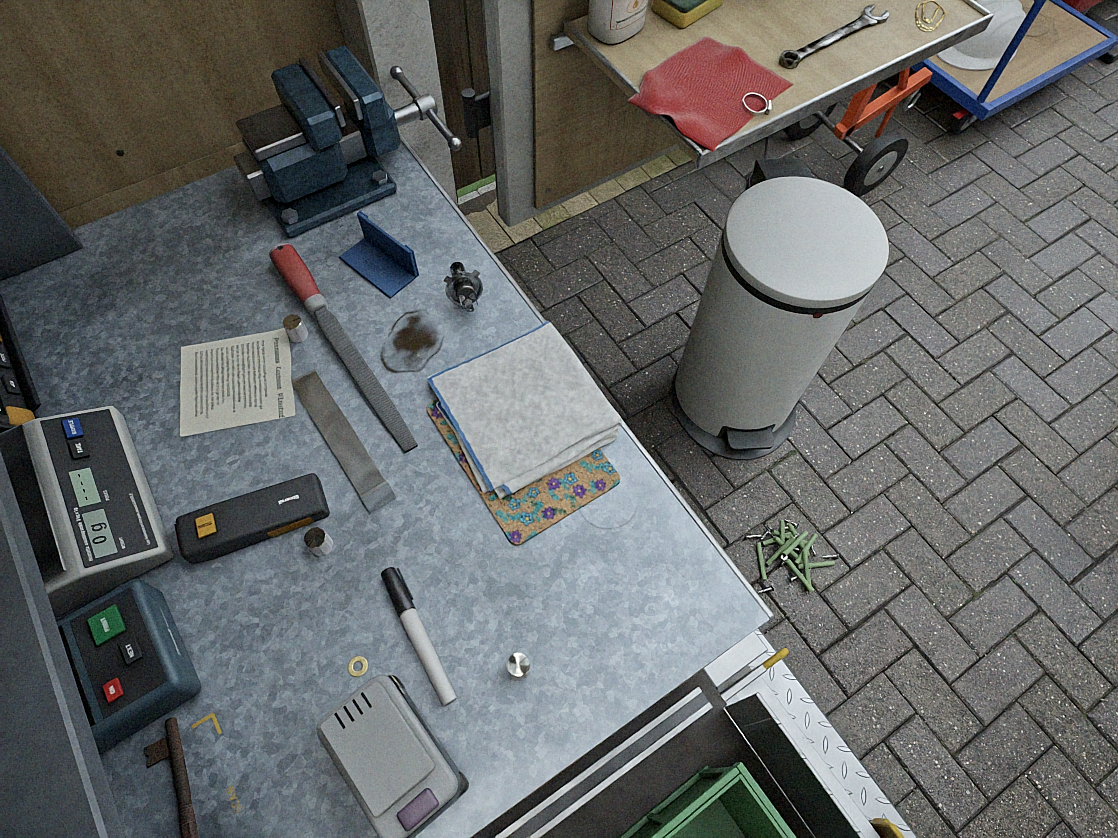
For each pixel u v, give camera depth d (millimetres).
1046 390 1877
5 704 321
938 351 1928
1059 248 2107
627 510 708
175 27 846
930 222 2144
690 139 919
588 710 621
